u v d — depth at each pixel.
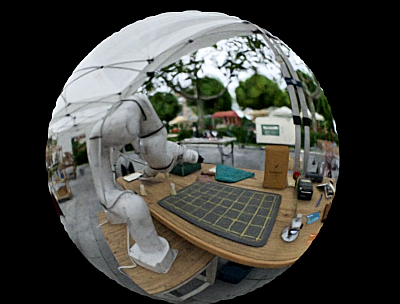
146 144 0.349
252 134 5.509
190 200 0.506
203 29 0.693
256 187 0.537
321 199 0.240
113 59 1.101
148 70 1.444
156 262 0.253
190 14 0.376
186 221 0.382
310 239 0.105
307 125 0.480
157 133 0.366
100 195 0.272
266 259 0.163
